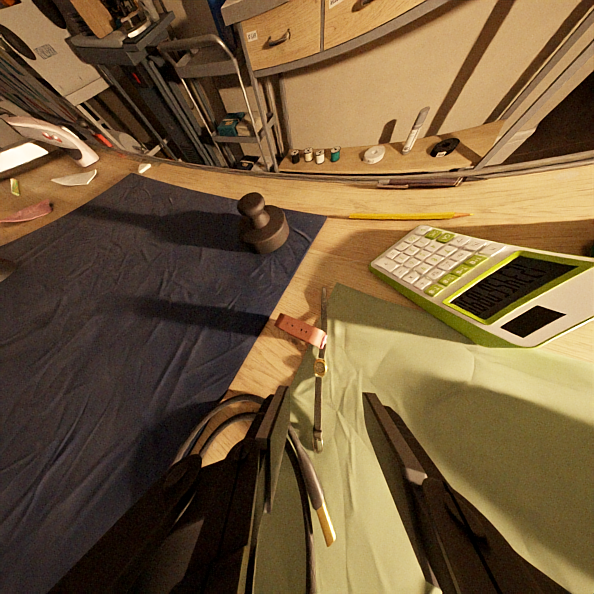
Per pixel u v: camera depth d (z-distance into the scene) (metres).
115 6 1.455
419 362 0.164
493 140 1.053
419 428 0.147
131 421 0.204
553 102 1.088
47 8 1.664
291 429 0.159
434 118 1.208
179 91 1.780
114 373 0.239
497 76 1.064
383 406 0.074
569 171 0.217
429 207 0.241
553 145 1.229
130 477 0.181
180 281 0.293
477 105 1.134
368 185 0.292
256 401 0.178
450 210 0.231
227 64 1.192
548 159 0.223
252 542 0.050
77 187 0.580
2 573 0.181
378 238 0.240
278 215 0.259
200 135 1.988
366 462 0.145
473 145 1.077
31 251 0.431
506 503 0.130
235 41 1.276
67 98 1.755
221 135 1.656
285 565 0.139
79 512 0.182
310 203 0.311
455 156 1.079
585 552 0.123
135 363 0.238
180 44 1.214
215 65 1.234
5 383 0.271
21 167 0.702
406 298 0.194
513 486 0.132
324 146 1.577
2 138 0.671
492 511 0.129
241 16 0.974
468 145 1.087
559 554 0.124
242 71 1.489
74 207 0.523
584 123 1.241
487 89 1.094
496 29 0.995
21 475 0.211
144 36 1.369
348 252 0.242
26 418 0.239
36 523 0.189
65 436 0.217
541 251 0.166
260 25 0.987
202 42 1.139
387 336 0.180
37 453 0.216
